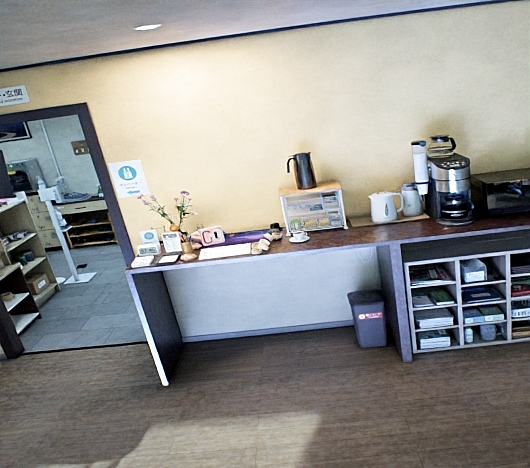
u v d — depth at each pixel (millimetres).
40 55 2892
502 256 3250
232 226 3703
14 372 3922
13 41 2237
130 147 3502
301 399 3128
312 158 3509
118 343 4193
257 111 3399
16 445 3019
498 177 3278
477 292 3445
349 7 2645
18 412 3368
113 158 3533
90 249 7143
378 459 2545
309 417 2947
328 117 3405
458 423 2724
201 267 3827
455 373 3176
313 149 3486
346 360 3496
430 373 3214
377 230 3297
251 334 4025
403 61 3265
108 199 3629
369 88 3331
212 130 3450
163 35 2790
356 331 3609
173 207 3657
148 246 3390
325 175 3552
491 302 3319
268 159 3517
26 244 5419
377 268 3805
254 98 3368
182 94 3366
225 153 3507
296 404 3085
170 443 2874
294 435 2809
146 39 2862
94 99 3386
